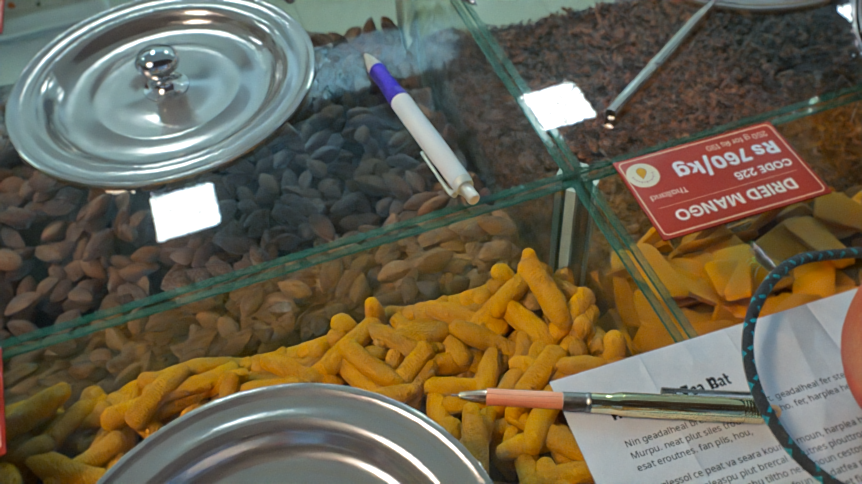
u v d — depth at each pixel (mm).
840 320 365
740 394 339
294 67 504
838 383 344
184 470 336
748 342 339
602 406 335
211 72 519
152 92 504
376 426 341
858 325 304
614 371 354
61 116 500
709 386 347
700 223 405
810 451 325
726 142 441
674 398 333
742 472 321
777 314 369
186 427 346
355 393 351
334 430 343
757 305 349
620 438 333
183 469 336
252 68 522
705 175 426
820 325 364
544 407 339
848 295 373
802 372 349
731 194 416
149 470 334
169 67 488
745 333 342
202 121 489
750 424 334
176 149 476
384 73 481
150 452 339
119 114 497
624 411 333
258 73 519
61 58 524
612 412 336
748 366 333
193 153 458
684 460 326
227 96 504
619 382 350
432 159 437
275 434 345
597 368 355
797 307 370
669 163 433
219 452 341
